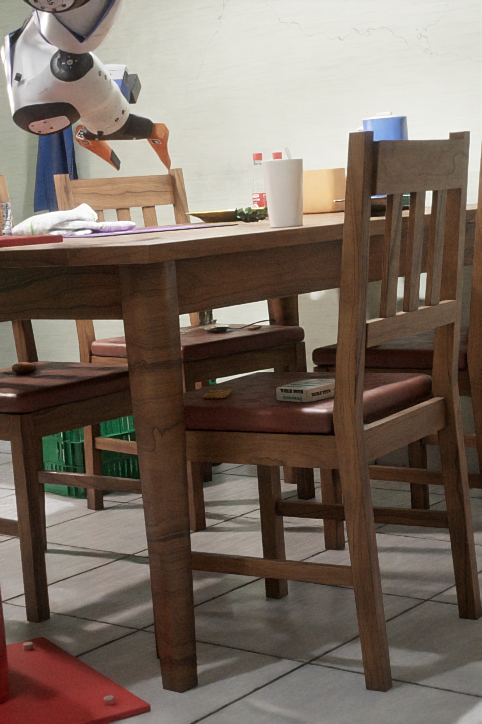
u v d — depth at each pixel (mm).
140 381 2231
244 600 2781
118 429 3913
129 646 2545
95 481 3134
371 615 2216
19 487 2700
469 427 3786
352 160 2120
